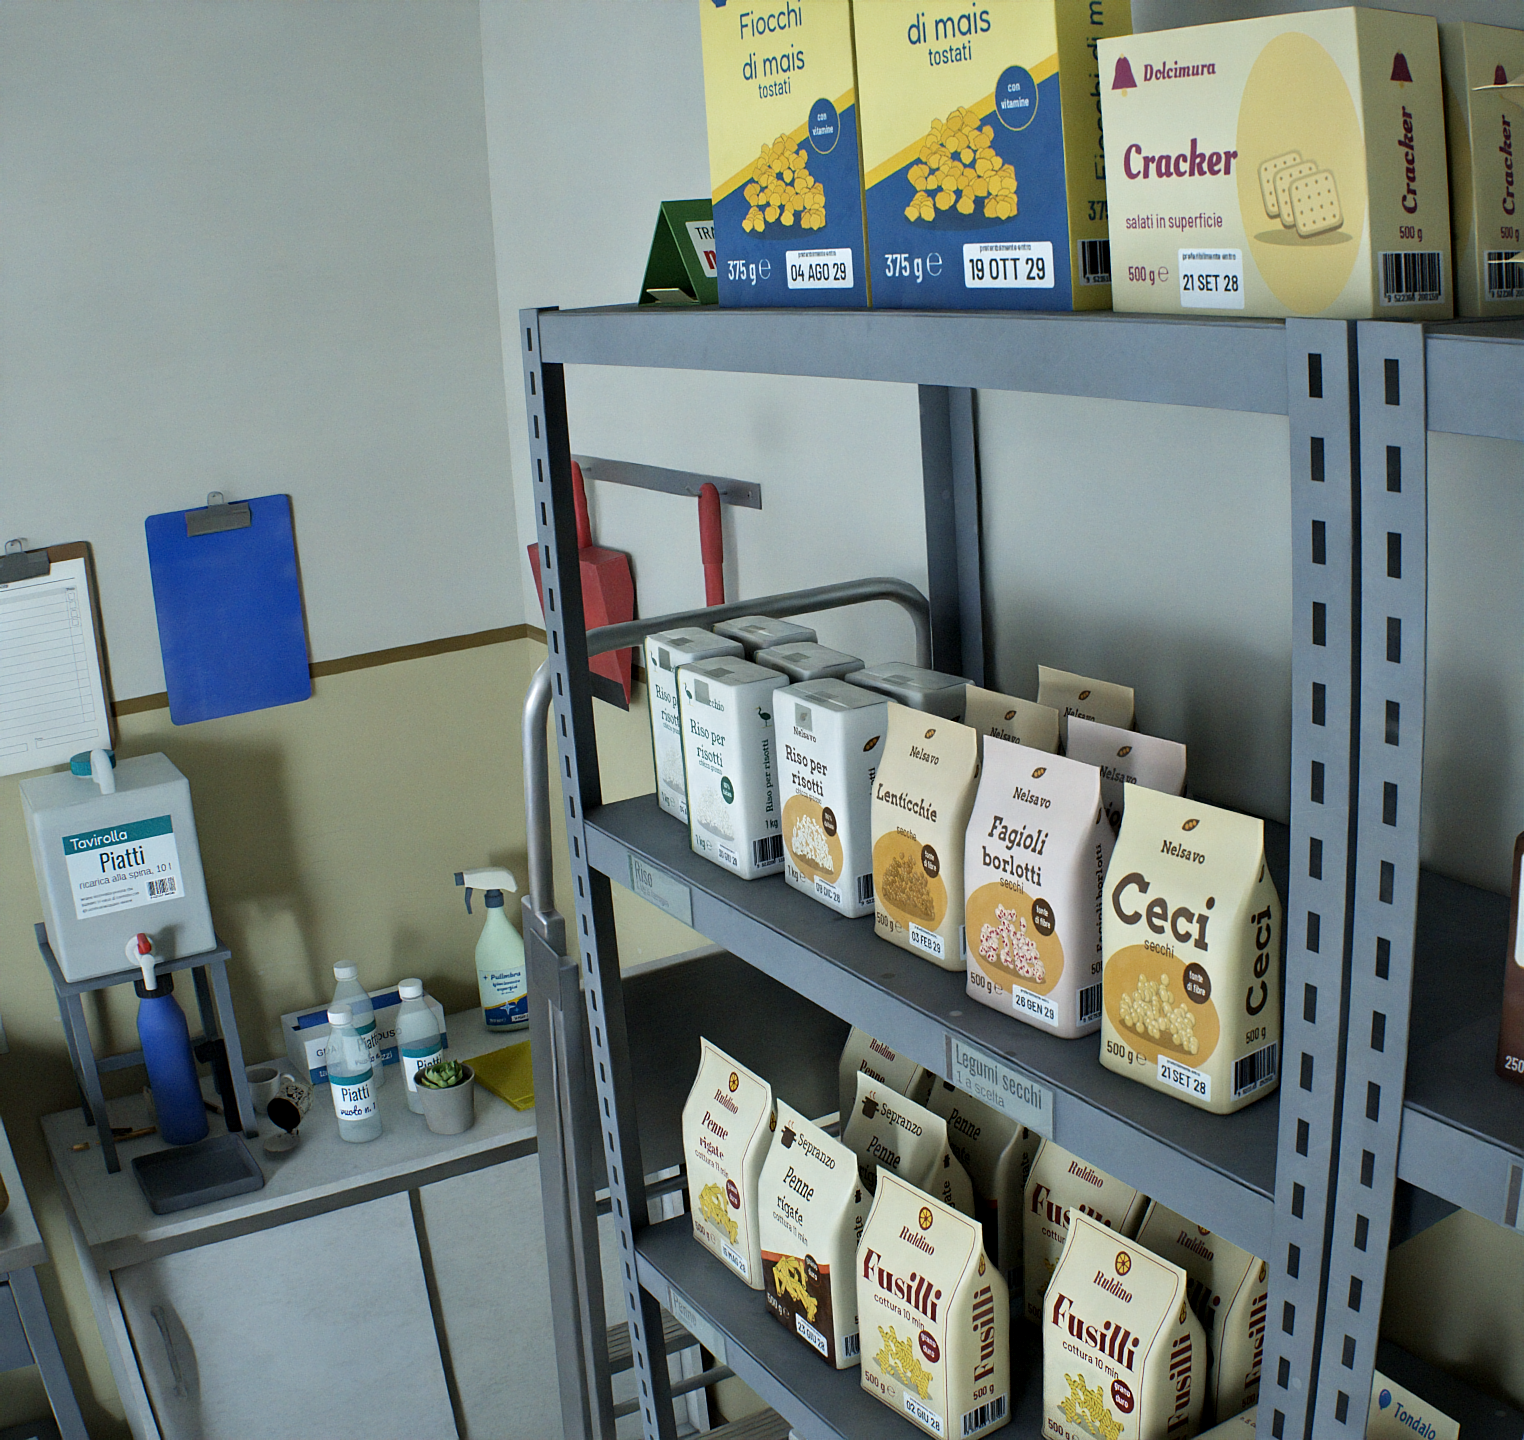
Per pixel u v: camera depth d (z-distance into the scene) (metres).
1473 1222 1.370
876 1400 1.449
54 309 2.397
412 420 2.728
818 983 1.288
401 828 2.838
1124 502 1.607
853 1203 1.465
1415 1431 1.117
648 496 2.429
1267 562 1.465
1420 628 0.753
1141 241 0.919
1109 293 0.983
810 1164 1.514
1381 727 0.784
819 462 2.040
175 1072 2.454
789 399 2.071
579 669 1.620
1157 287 0.916
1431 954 1.187
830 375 1.128
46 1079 2.580
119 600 2.531
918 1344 1.379
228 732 2.658
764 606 1.722
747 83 1.217
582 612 1.611
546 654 2.841
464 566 2.818
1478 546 1.267
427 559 2.783
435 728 2.841
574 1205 1.778
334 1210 2.385
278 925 2.753
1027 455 1.715
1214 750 1.564
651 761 2.574
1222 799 1.565
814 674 1.428
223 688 2.627
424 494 2.761
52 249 2.378
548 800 1.665
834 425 1.999
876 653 2.011
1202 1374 1.279
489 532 2.831
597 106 2.357
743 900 1.393
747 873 1.430
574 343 1.447
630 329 1.355
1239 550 1.491
